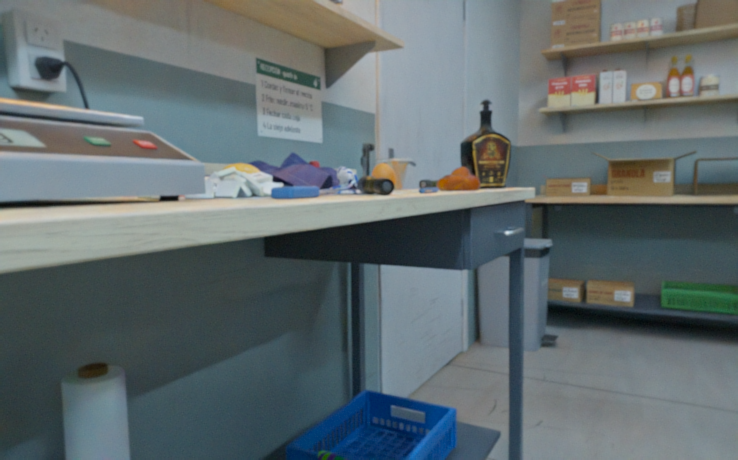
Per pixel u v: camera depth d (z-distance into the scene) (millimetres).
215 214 443
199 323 1253
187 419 1233
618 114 3582
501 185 1348
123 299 1076
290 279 1551
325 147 1690
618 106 3366
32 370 925
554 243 3848
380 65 1971
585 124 3684
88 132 575
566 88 3487
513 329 1553
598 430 2019
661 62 3437
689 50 3359
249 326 1404
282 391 1539
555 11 3492
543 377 2567
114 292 1058
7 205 560
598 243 3709
